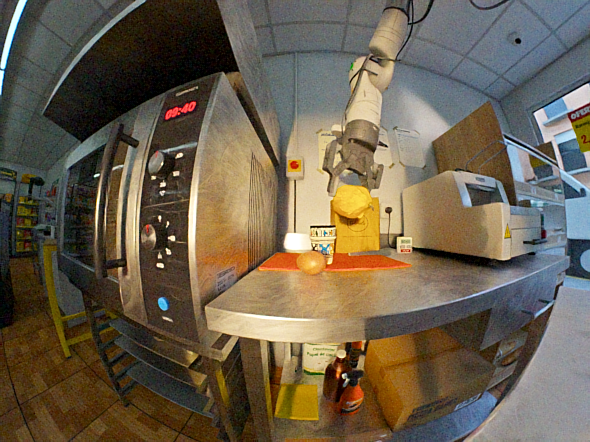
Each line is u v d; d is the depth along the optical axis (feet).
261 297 0.758
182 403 1.094
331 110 3.009
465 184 1.303
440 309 0.508
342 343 2.065
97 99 1.084
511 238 0.701
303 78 3.117
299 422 1.161
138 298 0.643
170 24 0.678
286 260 1.680
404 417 0.821
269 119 1.928
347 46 2.847
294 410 1.337
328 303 0.692
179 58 1.102
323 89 3.057
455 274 0.827
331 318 0.557
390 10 0.471
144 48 0.805
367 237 2.179
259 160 1.589
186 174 0.643
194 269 0.619
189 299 0.609
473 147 1.691
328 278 1.087
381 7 1.575
